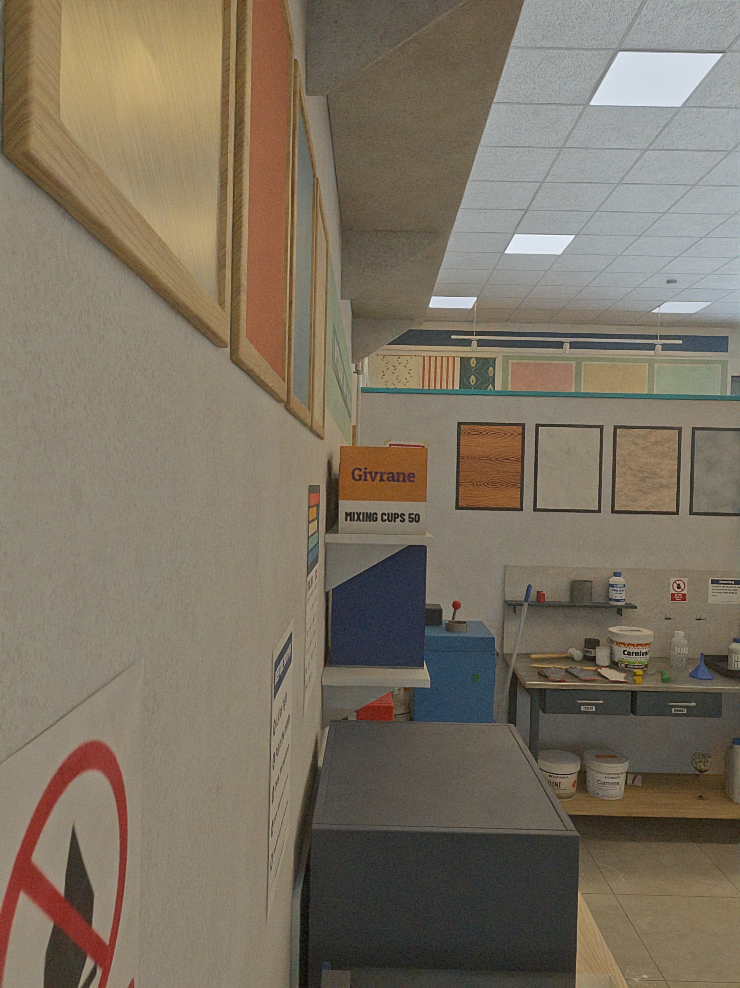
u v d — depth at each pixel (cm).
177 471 39.9
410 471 170.2
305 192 101.9
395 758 140.2
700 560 441.3
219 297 47.4
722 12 378.2
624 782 404.3
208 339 46.6
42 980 24.2
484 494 441.3
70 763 26.1
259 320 64.2
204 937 49.5
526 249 757.8
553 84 449.0
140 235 30.3
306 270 106.0
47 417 23.9
